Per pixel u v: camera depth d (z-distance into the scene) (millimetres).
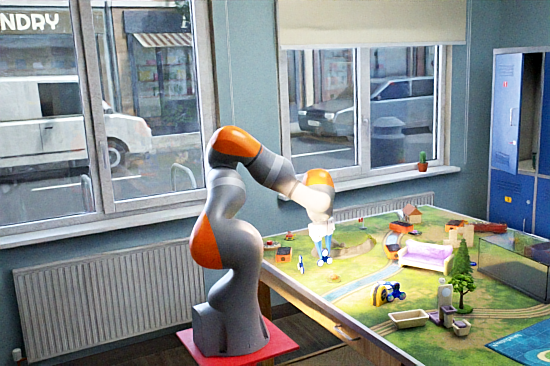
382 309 1861
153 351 3373
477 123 4354
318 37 3411
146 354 3353
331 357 2819
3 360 2968
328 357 2820
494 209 4010
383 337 1672
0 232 2898
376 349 1759
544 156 3579
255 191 3518
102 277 3098
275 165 2043
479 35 4195
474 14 4133
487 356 1542
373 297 1881
